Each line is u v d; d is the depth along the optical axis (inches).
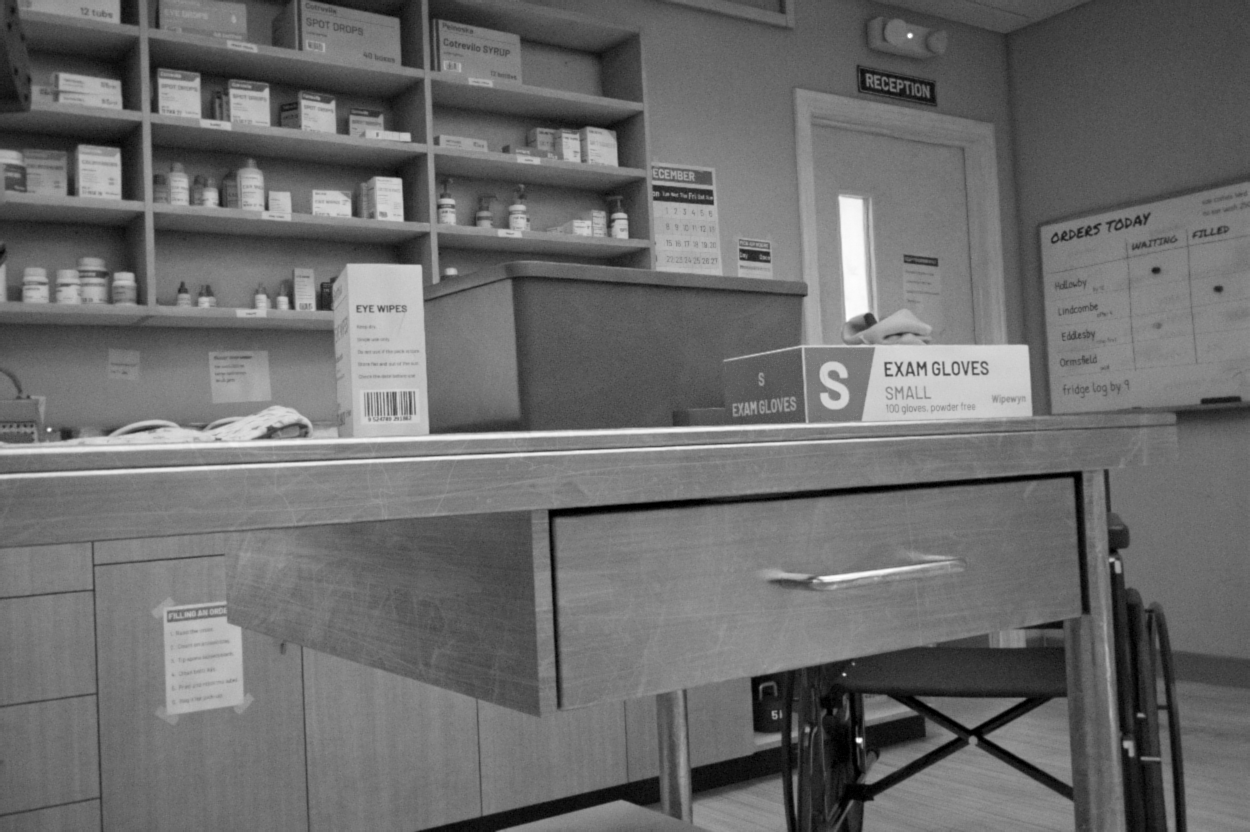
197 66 118.32
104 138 113.98
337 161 126.66
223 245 120.76
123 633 91.34
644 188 140.90
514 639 28.19
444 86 128.34
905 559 34.35
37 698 87.77
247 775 95.88
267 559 43.44
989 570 36.33
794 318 52.88
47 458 21.30
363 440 24.65
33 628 87.90
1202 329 165.69
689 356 49.08
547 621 27.51
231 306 120.85
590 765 113.72
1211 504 165.70
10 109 23.23
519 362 44.45
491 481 26.22
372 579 35.29
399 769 103.06
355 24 122.31
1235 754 128.67
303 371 124.94
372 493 24.67
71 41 109.93
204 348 119.42
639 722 117.10
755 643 31.09
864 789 86.24
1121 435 39.16
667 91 153.79
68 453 21.50
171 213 110.19
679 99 154.80
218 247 120.47
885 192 179.38
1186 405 167.66
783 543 31.82
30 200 103.48
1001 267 187.63
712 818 115.21
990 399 40.90
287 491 23.69
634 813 56.44
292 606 41.26
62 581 89.18
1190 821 107.22
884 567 31.98
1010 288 189.65
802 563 32.15
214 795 94.36
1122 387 176.02
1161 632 81.52
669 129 153.61
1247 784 117.53
